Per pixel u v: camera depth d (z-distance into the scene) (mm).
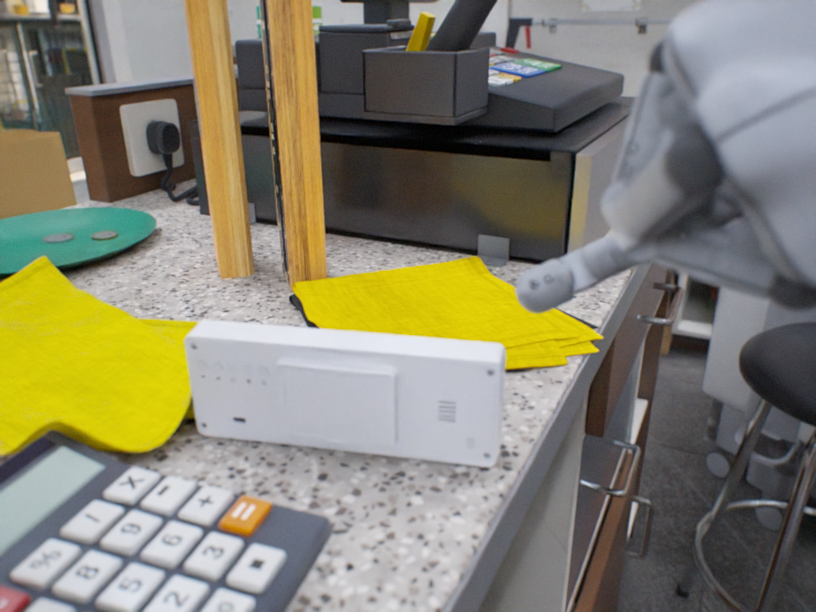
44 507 302
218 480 349
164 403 400
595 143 630
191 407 389
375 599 279
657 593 1445
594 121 736
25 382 434
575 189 597
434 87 589
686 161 193
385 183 675
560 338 480
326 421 355
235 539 287
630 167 244
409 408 349
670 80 234
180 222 770
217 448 375
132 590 262
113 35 2544
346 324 478
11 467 315
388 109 615
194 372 366
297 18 497
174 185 885
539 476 391
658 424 2021
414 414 349
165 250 681
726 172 189
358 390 344
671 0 2405
